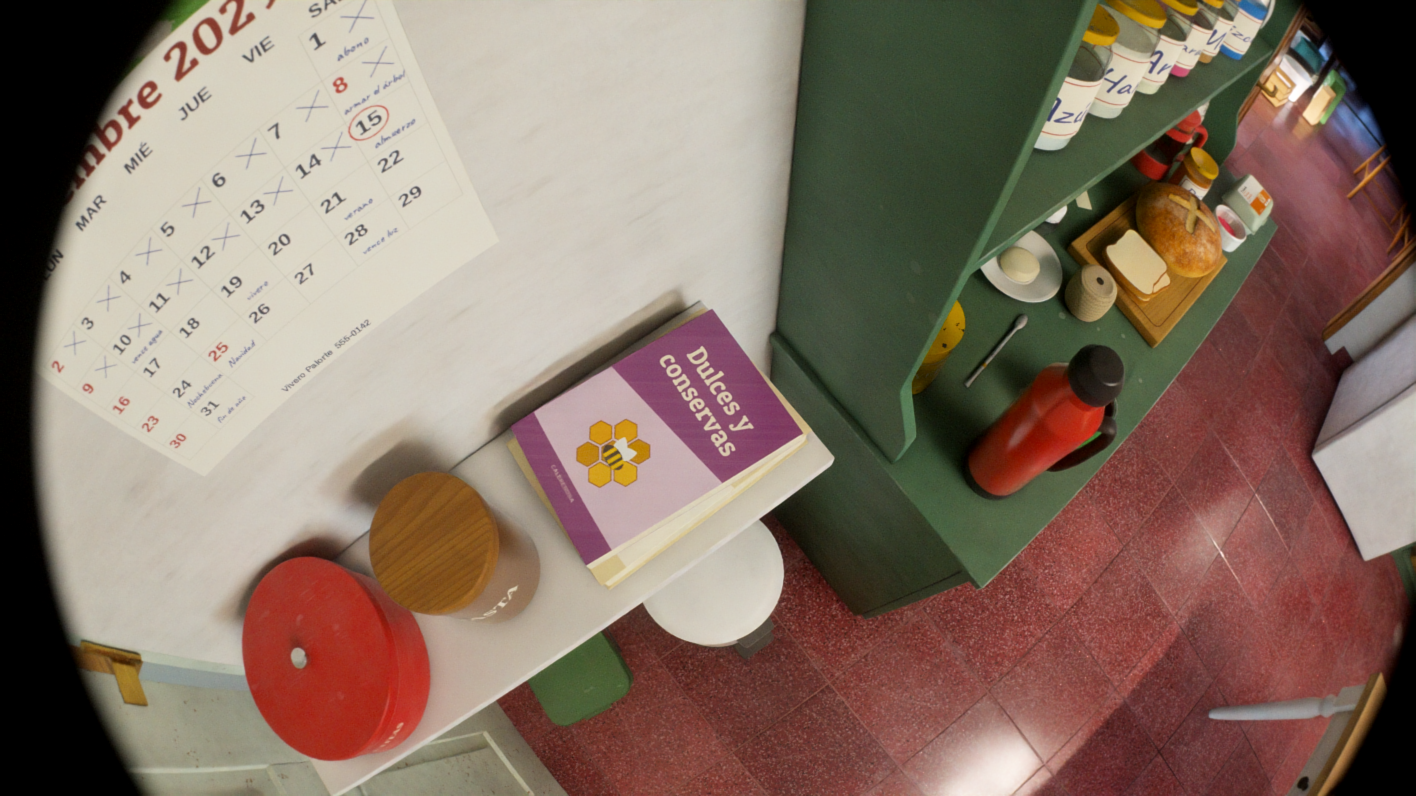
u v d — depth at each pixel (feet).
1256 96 5.034
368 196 1.031
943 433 2.758
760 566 3.988
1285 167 7.648
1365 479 4.679
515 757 4.339
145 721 1.184
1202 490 5.571
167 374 0.908
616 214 1.621
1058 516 5.522
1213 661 4.900
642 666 5.099
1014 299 3.008
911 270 1.742
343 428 1.514
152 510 1.100
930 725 4.885
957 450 2.730
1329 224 7.230
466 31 0.900
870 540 3.598
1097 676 4.957
